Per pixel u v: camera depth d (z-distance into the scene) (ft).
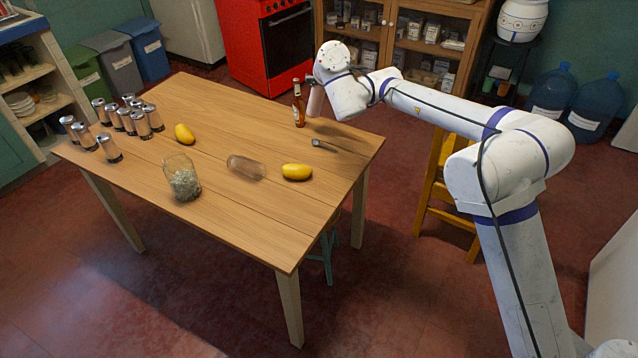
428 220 7.349
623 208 7.481
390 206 7.622
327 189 4.570
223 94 6.133
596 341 5.102
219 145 5.207
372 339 5.739
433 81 10.382
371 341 5.718
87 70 9.382
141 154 5.100
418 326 5.869
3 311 6.195
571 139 2.398
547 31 8.686
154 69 11.090
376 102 3.697
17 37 7.090
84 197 7.964
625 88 8.629
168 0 10.545
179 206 4.420
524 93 9.798
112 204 6.000
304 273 6.566
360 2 10.408
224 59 11.976
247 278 6.520
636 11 7.714
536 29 7.934
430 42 9.365
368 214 7.484
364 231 7.188
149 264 6.762
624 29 7.983
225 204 4.429
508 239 2.299
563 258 6.694
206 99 6.036
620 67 8.428
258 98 6.030
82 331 5.926
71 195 8.013
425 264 6.651
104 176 4.807
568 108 9.471
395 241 7.012
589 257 6.700
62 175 8.458
